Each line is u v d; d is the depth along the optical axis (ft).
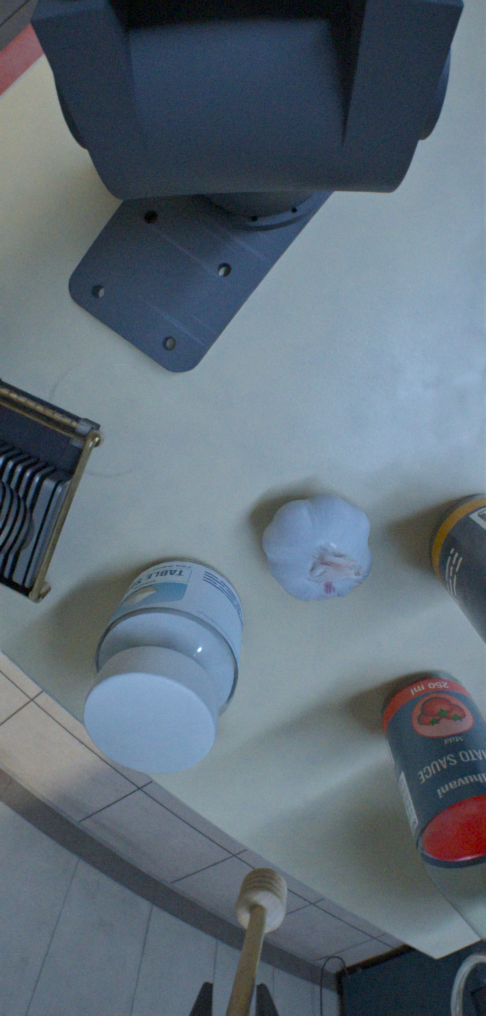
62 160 0.643
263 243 0.646
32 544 0.724
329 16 0.212
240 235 0.643
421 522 0.790
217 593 0.735
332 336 0.714
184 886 4.577
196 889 4.587
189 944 4.113
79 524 0.803
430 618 0.839
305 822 0.989
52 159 0.642
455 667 0.868
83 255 0.685
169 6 0.210
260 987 0.361
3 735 4.015
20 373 0.735
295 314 0.706
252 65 0.232
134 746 0.560
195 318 0.677
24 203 0.661
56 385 0.740
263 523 0.796
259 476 0.775
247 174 0.310
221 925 4.612
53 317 0.711
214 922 4.580
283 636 0.853
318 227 0.670
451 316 0.700
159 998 3.369
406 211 0.659
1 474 0.706
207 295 0.667
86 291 0.667
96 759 4.045
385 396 0.736
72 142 0.635
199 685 0.559
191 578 0.736
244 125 0.265
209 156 0.289
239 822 0.992
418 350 0.716
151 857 4.436
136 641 0.653
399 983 4.463
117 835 4.348
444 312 0.699
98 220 0.670
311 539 0.662
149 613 0.638
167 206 0.633
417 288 0.690
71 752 4.033
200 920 4.471
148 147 0.278
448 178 0.642
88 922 3.548
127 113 0.247
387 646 0.856
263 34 0.220
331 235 0.673
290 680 0.879
